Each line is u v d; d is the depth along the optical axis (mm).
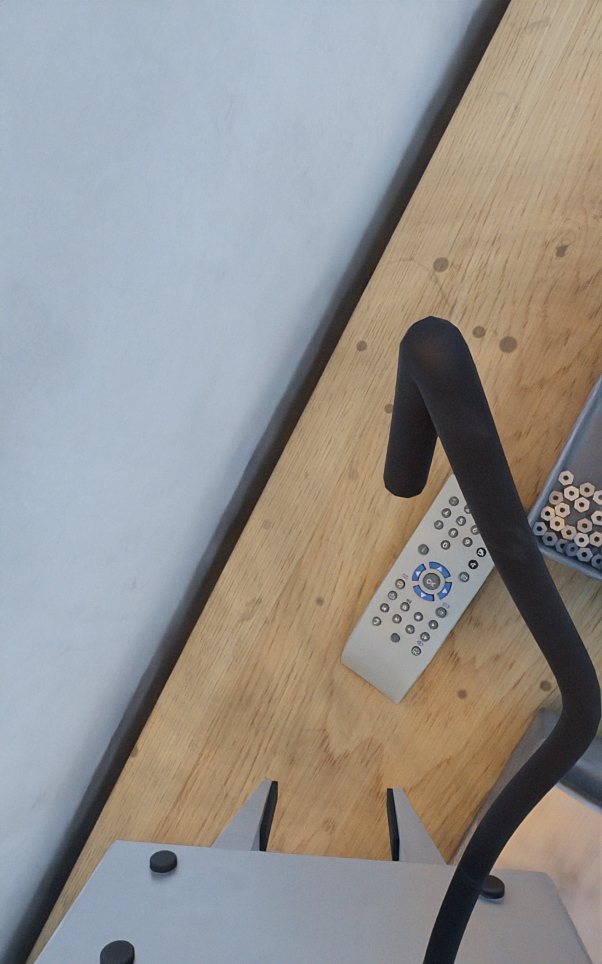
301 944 118
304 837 483
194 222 345
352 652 461
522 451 449
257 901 130
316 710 488
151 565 483
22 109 237
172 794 526
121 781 544
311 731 488
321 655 490
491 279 465
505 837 99
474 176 476
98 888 133
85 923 122
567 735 85
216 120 323
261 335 460
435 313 478
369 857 465
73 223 280
